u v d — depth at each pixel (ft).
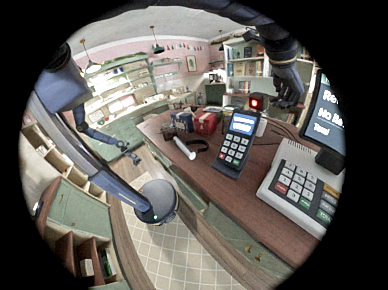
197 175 0.968
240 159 0.769
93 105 5.257
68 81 0.559
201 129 1.450
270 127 1.282
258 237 0.469
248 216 0.571
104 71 4.932
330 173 0.349
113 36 3.359
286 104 0.521
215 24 4.373
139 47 5.329
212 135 1.451
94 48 3.477
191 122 1.545
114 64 4.664
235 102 5.403
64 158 2.606
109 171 1.721
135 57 5.148
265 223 0.493
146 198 3.068
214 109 2.289
